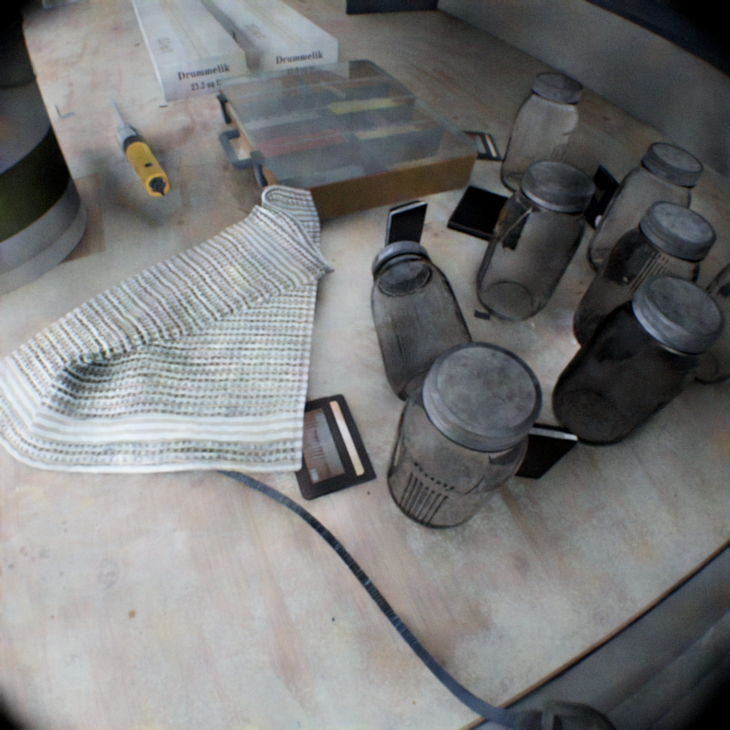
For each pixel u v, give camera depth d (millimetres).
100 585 348
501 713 189
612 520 397
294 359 491
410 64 1052
